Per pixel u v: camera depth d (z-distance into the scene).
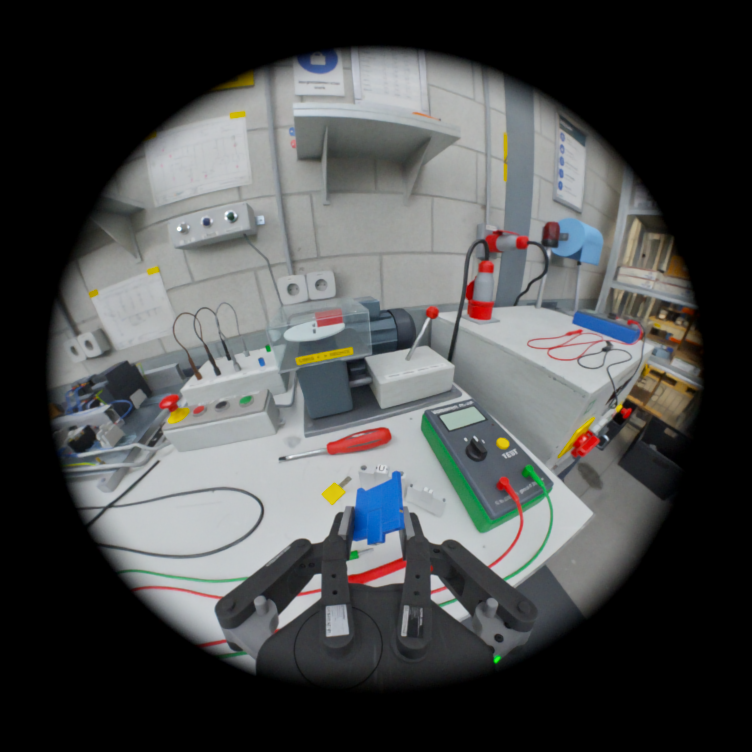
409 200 0.528
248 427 0.318
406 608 0.050
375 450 0.308
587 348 0.356
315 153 0.382
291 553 0.083
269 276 0.535
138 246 0.355
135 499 0.202
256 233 0.459
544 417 0.320
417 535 0.102
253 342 0.612
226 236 0.405
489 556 0.160
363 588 0.067
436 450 0.278
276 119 0.321
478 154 0.491
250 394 0.351
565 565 0.568
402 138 0.343
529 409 0.353
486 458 0.222
